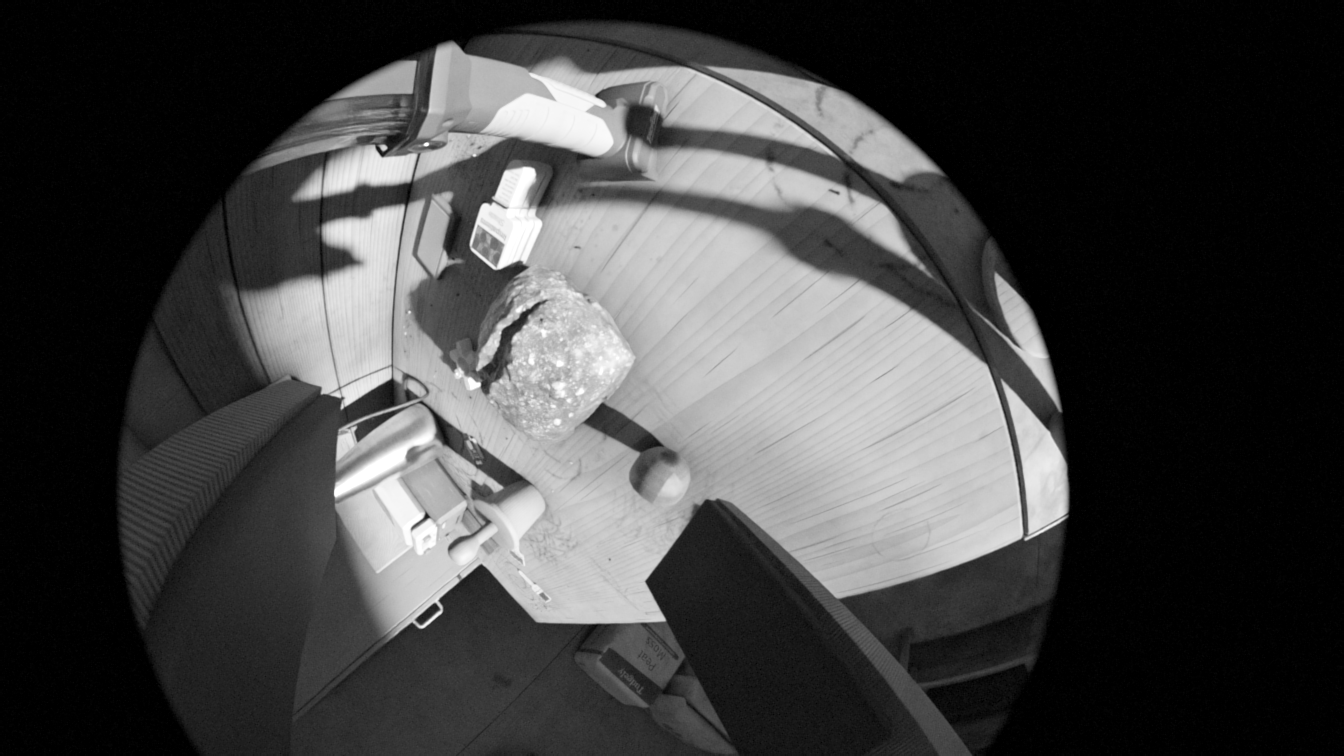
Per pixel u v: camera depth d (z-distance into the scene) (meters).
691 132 0.116
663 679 1.543
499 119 0.071
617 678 1.458
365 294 0.408
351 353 0.499
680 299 0.212
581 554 0.536
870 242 0.102
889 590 0.948
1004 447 0.089
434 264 0.334
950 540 0.148
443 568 0.984
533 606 0.926
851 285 0.129
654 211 0.176
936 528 0.156
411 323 0.479
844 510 0.214
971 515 0.127
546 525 0.557
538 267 0.232
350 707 1.089
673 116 0.111
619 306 0.247
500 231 0.219
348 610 0.777
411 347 0.527
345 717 1.049
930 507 0.156
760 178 0.118
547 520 0.544
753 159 0.111
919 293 0.098
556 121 0.086
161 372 0.132
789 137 0.085
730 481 0.278
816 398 0.189
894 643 1.010
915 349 0.120
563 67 0.099
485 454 0.557
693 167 0.137
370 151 0.175
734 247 0.163
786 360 0.189
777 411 0.215
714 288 0.191
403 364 0.592
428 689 1.342
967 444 0.115
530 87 0.061
